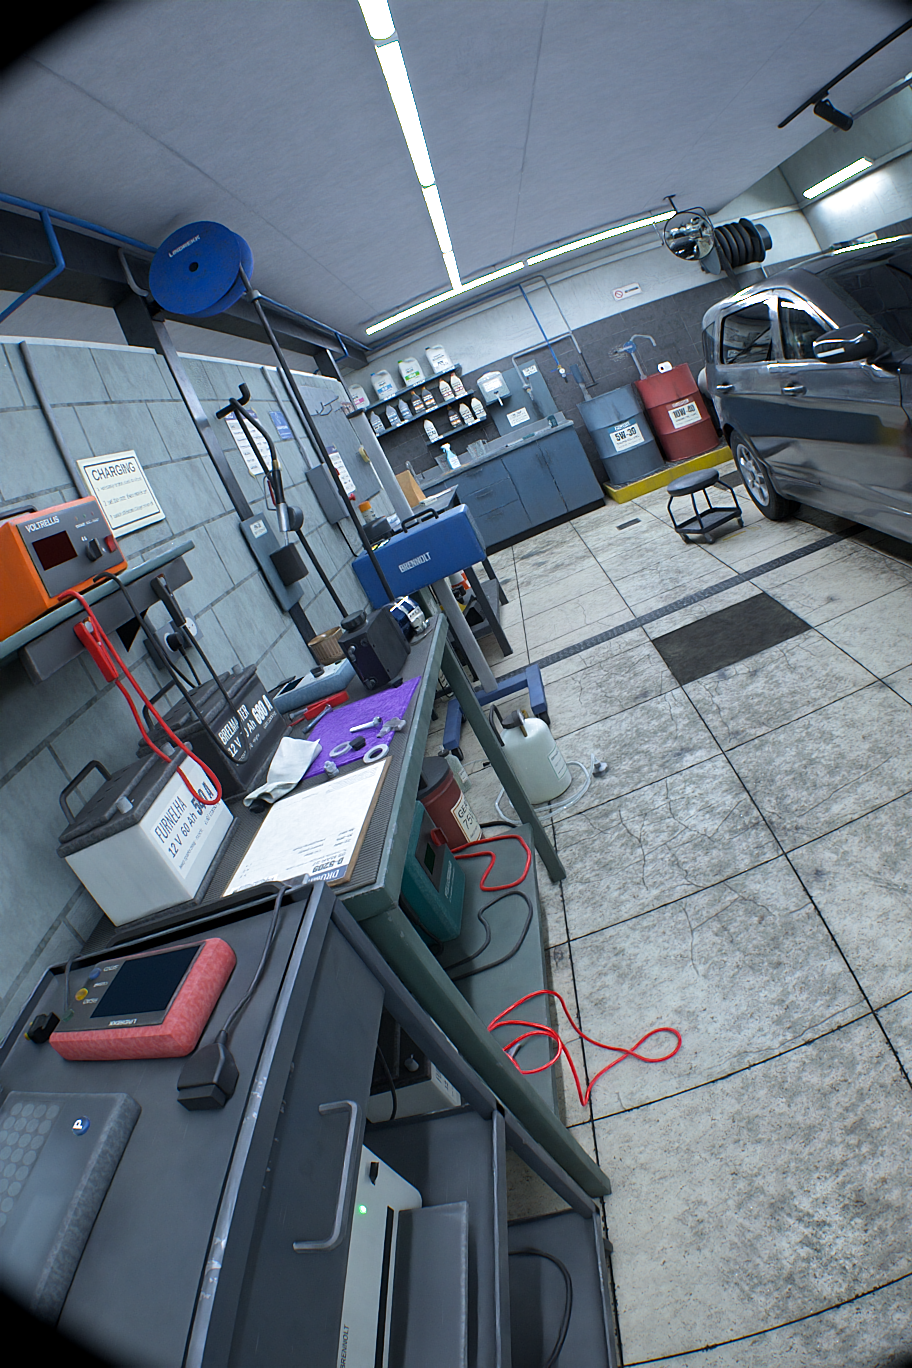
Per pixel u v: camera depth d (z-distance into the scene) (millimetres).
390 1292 532
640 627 3656
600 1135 1232
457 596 4957
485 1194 698
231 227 2375
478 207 3648
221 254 2034
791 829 1831
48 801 1048
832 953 1393
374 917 825
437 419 7214
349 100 1728
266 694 1447
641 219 5355
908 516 2436
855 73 2416
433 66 1684
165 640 1561
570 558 5612
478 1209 679
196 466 2168
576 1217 946
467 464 6895
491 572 5119
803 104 2949
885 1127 950
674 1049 1365
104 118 1140
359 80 1610
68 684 1220
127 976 609
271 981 587
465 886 1866
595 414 6626
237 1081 473
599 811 2343
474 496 6887
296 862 917
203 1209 351
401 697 1353
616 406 6540
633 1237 975
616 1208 1051
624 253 6562
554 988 1696
